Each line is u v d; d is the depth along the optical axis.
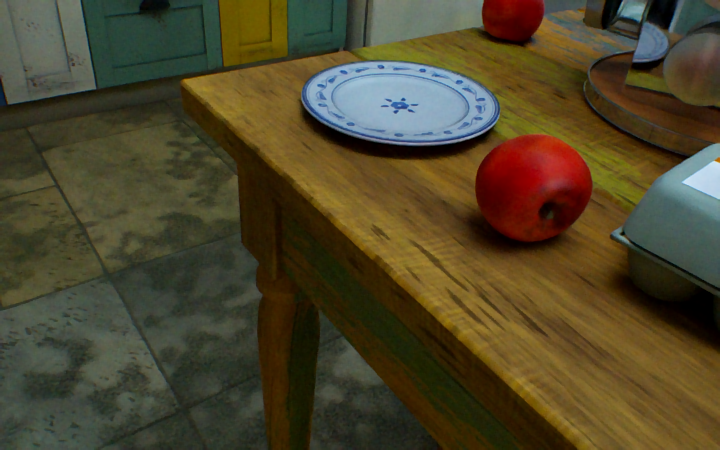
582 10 0.850
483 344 0.319
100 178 1.857
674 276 0.335
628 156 0.502
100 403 1.202
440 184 0.448
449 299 0.346
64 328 1.355
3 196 1.749
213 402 1.221
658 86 0.535
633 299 0.357
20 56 1.945
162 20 2.150
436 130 0.491
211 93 0.550
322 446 1.156
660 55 0.525
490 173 0.371
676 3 0.502
